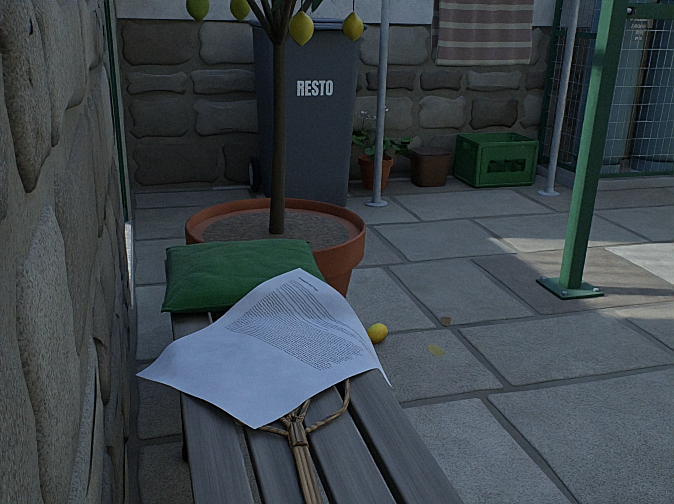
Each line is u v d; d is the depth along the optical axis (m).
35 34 0.571
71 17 0.945
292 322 1.205
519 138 4.097
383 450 0.872
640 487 1.488
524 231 3.177
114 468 1.132
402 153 3.783
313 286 1.252
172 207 3.413
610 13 2.159
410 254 2.844
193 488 0.796
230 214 2.009
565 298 2.434
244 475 0.819
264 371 1.029
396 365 1.966
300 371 1.030
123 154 3.073
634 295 2.496
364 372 1.055
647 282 2.619
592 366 1.989
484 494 1.454
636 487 1.488
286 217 1.989
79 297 0.832
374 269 2.674
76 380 0.668
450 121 4.073
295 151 3.235
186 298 1.195
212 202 3.501
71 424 0.635
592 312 2.354
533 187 3.974
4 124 0.486
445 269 2.692
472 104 4.082
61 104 0.744
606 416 1.746
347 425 0.921
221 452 0.860
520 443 1.635
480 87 4.051
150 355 1.986
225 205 2.010
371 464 0.845
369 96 3.886
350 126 3.268
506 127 4.206
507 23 3.364
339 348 1.114
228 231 1.855
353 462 0.847
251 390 0.981
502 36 3.390
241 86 3.655
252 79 3.666
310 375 1.018
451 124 4.086
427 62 3.914
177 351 1.103
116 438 1.166
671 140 4.033
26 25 0.551
